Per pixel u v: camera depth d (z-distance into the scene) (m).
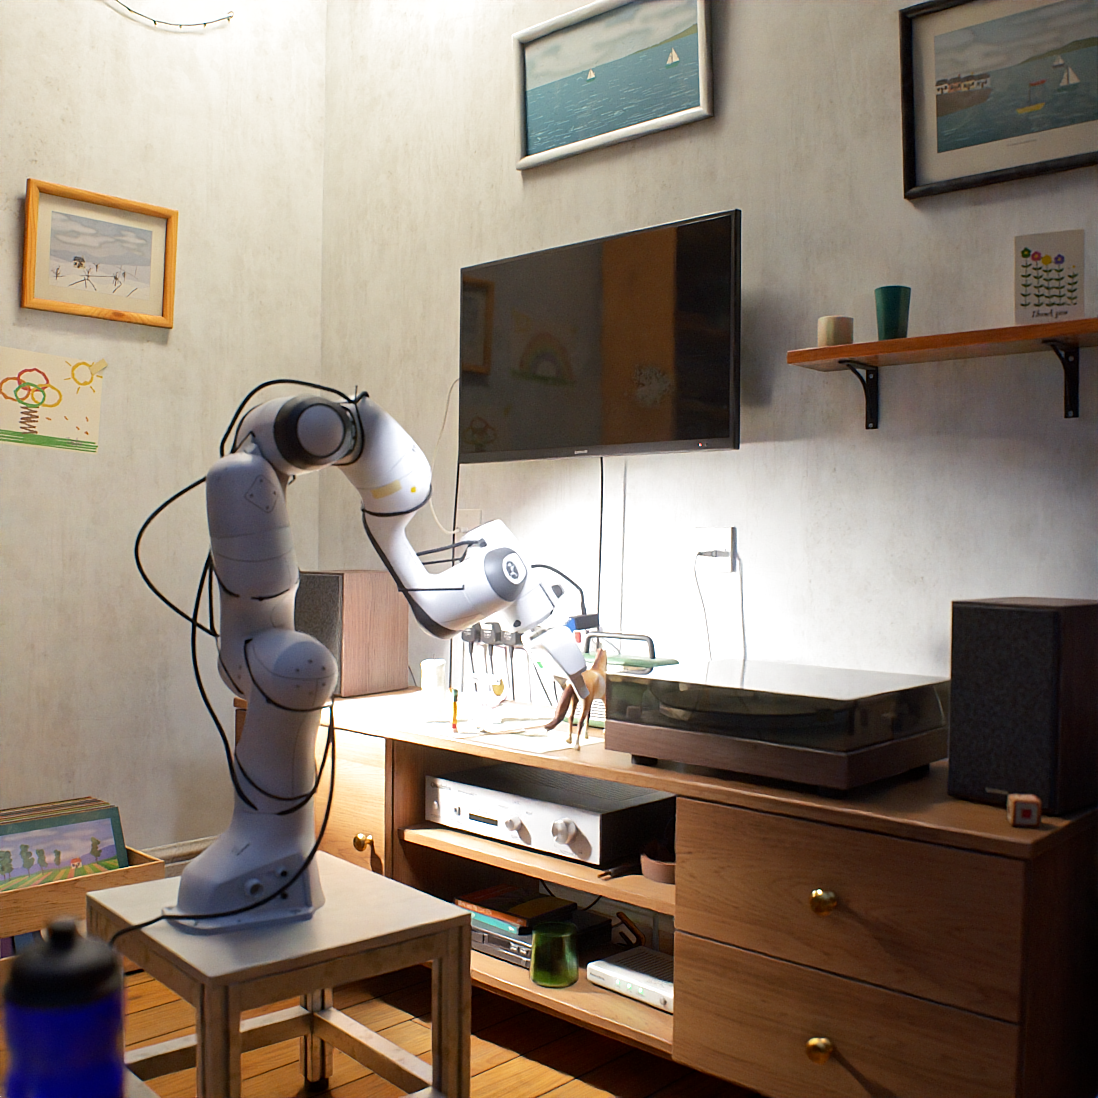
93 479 2.634
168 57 2.747
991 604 1.534
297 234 3.028
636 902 1.780
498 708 2.379
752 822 1.604
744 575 2.181
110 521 2.666
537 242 2.546
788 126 2.114
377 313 2.925
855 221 2.023
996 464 1.853
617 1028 1.793
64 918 0.709
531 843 2.002
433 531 2.778
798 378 2.102
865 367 1.975
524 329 2.441
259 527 1.560
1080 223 1.760
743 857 1.614
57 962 0.684
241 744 1.587
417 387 2.819
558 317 2.375
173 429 2.780
